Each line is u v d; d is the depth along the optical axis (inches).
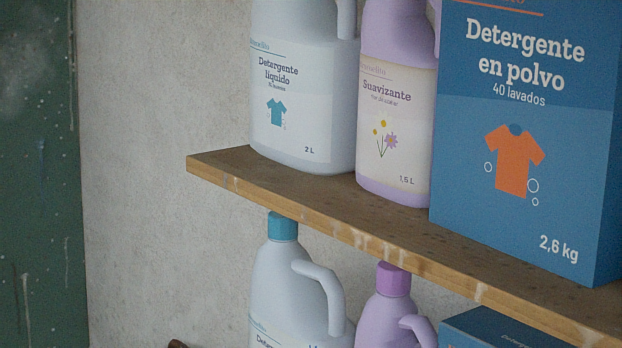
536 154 35.07
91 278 82.71
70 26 76.82
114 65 73.12
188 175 67.26
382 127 42.13
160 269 72.70
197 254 68.09
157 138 69.79
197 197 66.81
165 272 72.17
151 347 76.08
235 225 63.68
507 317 40.61
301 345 48.46
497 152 36.59
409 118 40.80
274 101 46.89
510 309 33.48
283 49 45.65
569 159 33.85
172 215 69.92
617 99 31.97
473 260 36.29
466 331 39.28
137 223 74.35
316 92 44.63
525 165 35.57
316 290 50.08
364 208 41.65
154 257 73.12
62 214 80.51
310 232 57.52
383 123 42.04
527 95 34.95
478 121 37.12
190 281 69.49
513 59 35.21
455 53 37.52
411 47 40.72
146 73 69.52
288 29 45.34
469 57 36.96
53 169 78.98
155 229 72.26
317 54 44.13
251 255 62.80
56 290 81.86
